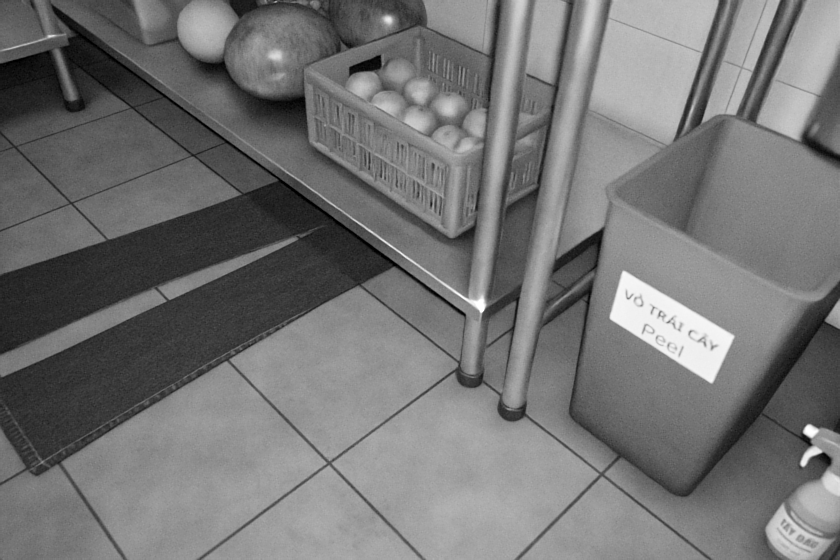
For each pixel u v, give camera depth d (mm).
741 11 1239
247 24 1415
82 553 998
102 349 1264
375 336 1317
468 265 1167
